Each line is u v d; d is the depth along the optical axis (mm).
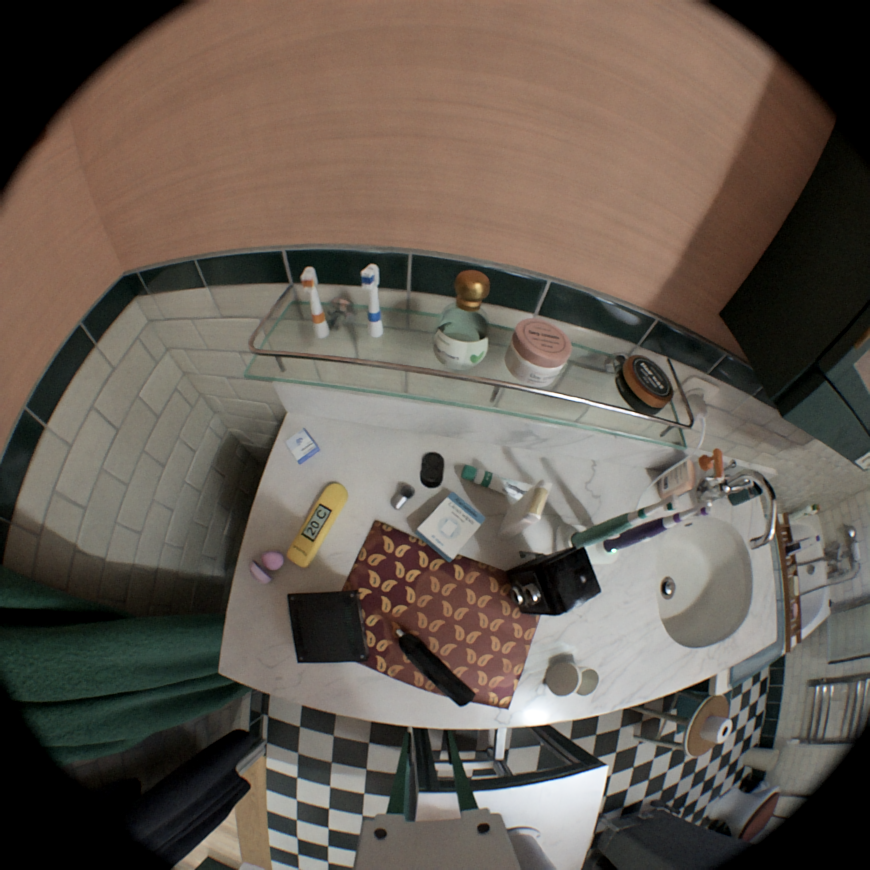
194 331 375
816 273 104
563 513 508
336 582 406
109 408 287
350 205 234
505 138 167
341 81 119
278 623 357
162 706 215
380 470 507
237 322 363
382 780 695
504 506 502
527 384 293
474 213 238
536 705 337
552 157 175
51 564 145
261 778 571
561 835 204
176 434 477
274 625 354
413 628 386
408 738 160
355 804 598
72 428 210
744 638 380
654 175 160
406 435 546
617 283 276
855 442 163
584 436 501
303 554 402
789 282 142
